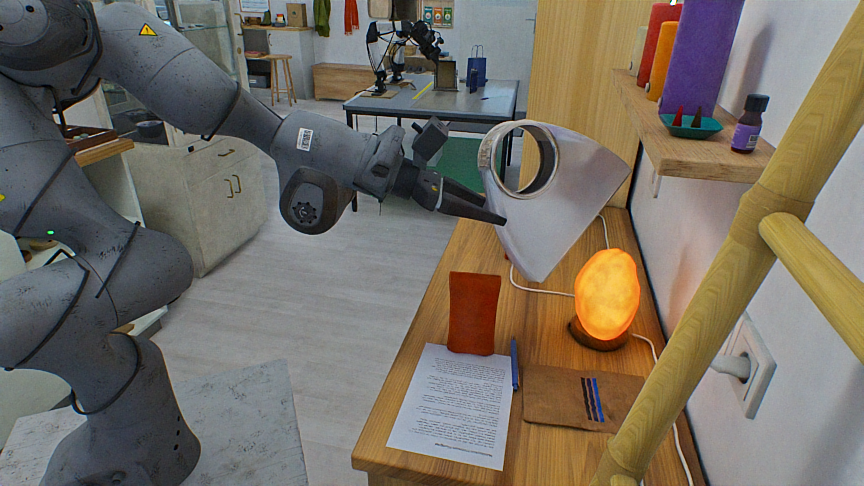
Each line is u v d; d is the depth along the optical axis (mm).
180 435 786
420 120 5952
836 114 328
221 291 2605
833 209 491
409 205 3676
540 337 942
